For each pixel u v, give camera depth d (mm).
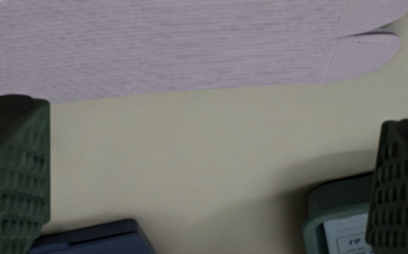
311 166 441
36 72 324
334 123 409
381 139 131
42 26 303
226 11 309
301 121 404
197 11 307
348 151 433
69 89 335
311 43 331
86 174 419
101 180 426
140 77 335
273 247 516
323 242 508
